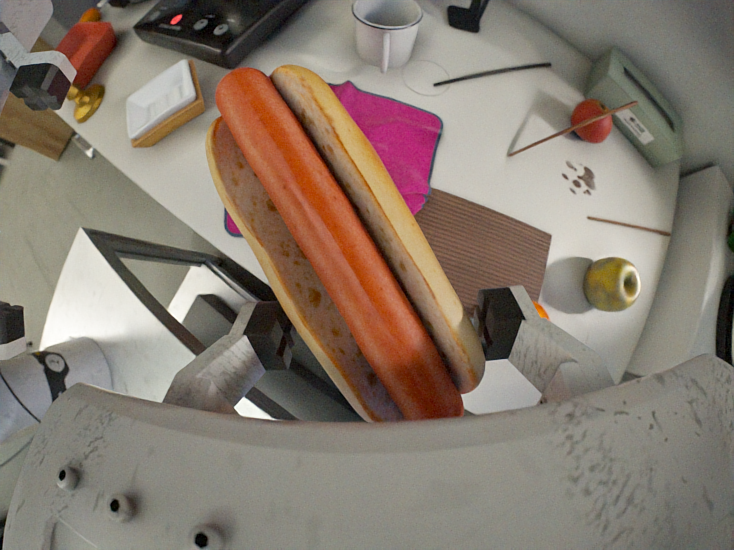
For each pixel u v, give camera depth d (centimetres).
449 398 7.6
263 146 6.9
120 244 51.0
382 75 33.9
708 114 21.9
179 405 6.0
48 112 83.3
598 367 5.4
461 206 32.9
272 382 81.7
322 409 81.6
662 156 30.3
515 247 32.8
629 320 33.1
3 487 46.8
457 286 32.6
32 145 83.9
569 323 33.0
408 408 7.6
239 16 28.2
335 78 33.8
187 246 107.7
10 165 108.2
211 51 28.7
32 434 76.8
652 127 27.9
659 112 28.6
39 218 107.2
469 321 8.1
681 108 26.5
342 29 34.1
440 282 7.8
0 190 107.4
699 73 18.1
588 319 33.1
